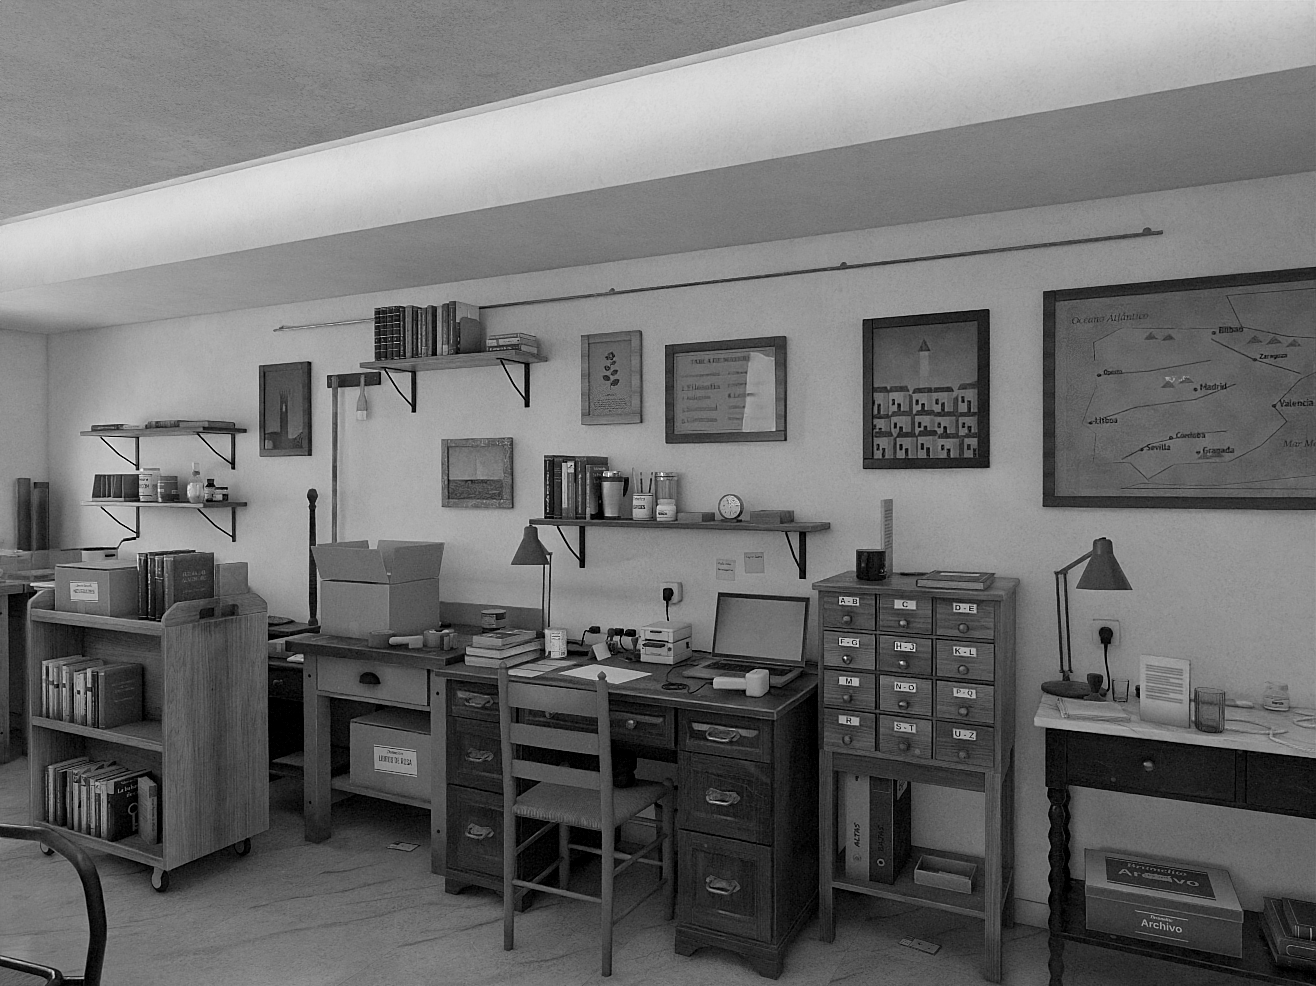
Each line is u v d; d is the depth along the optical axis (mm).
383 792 3381
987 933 2476
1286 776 2147
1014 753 2790
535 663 3062
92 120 2594
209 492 4388
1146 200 2632
